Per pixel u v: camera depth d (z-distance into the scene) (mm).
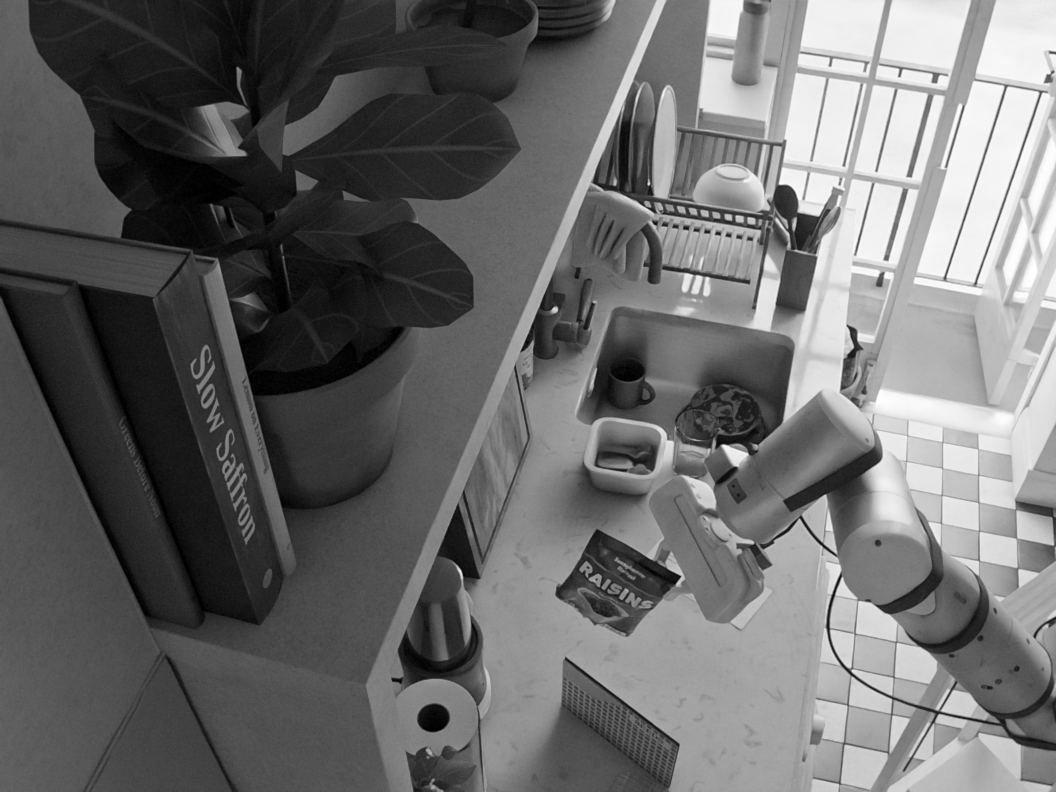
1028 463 3042
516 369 1919
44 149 705
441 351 987
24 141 683
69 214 748
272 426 742
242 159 605
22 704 638
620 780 1587
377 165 670
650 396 2364
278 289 775
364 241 748
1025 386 3433
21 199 693
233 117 948
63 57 636
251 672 787
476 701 1614
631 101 2268
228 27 625
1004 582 2903
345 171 675
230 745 913
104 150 695
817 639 1841
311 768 899
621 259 1976
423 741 1356
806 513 1938
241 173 652
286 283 775
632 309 2334
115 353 601
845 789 2498
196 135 669
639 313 2336
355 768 872
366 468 848
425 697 1400
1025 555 2965
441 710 1403
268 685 804
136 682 776
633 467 1980
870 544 1168
